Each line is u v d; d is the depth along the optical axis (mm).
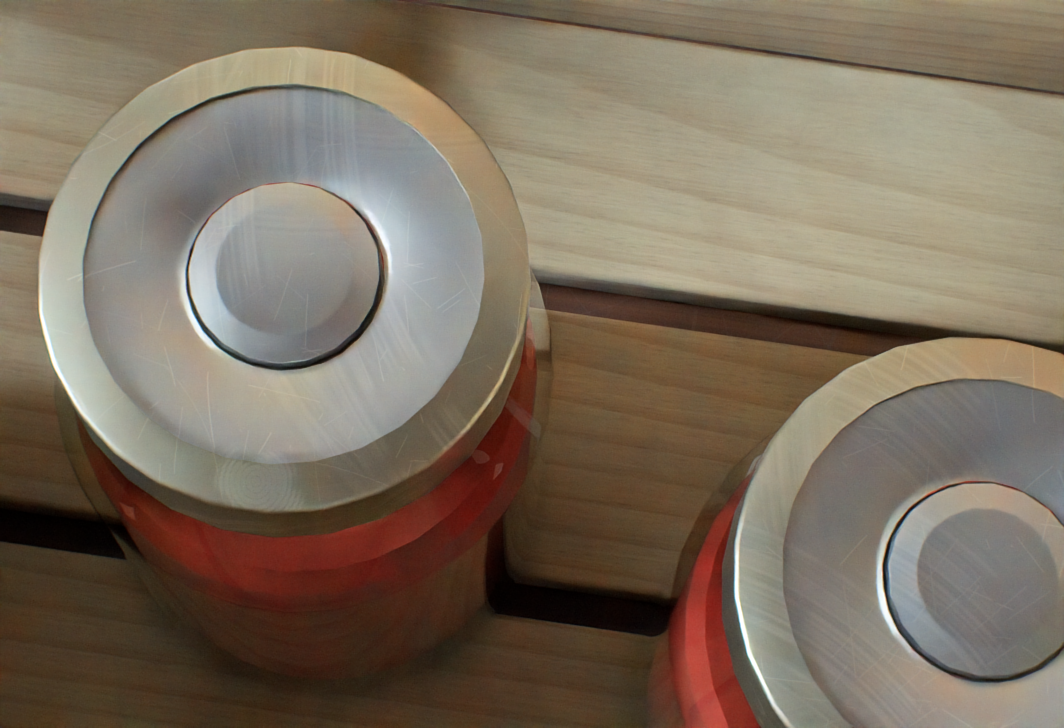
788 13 468
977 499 327
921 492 329
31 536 470
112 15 490
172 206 337
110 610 453
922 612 322
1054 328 477
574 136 486
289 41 490
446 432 328
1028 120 490
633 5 474
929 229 482
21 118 483
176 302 333
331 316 331
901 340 488
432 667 452
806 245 480
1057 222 484
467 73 489
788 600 323
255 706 448
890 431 330
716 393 470
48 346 330
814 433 329
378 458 326
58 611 452
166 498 332
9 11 490
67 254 333
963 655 321
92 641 451
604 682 452
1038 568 324
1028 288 479
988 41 467
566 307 487
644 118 487
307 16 492
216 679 450
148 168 338
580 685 452
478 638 454
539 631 455
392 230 337
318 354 331
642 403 469
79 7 490
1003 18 457
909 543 325
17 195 478
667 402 469
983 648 320
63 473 461
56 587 454
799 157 486
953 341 334
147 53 488
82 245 333
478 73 489
